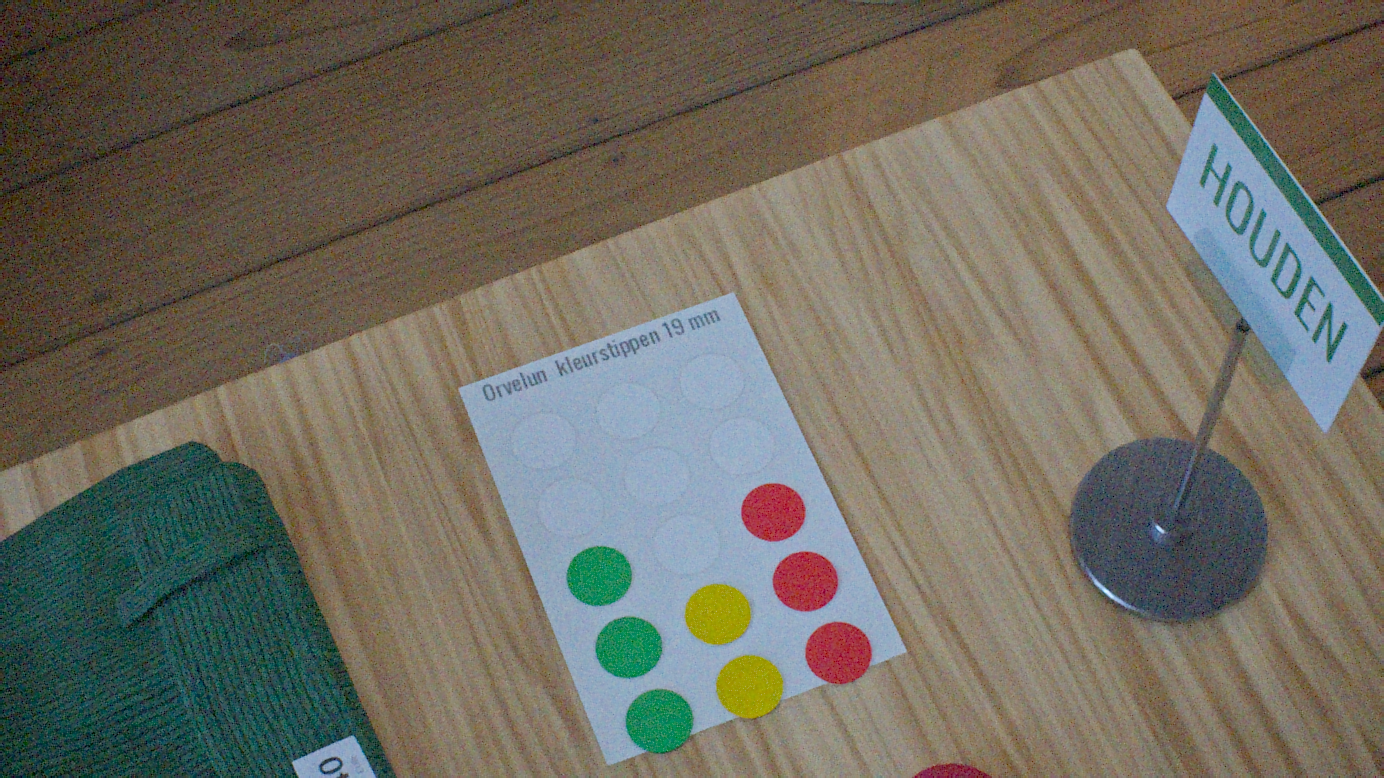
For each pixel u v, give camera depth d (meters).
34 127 1.663
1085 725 0.571
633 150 1.630
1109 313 0.641
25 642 0.566
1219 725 0.570
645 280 0.652
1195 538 0.594
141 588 0.568
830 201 0.666
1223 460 0.609
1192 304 0.642
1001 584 0.595
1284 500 0.606
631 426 0.624
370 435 0.625
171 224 1.607
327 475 0.619
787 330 0.641
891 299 0.646
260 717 0.550
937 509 0.608
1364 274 0.447
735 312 0.644
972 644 0.585
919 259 0.653
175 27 1.714
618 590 0.596
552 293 0.650
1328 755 0.563
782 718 0.575
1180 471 0.606
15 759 0.541
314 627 0.575
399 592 0.598
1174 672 0.579
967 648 0.585
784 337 0.640
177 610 0.563
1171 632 0.585
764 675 0.581
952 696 0.577
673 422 0.624
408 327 0.645
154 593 0.564
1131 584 0.588
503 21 1.704
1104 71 0.691
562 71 1.674
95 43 1.708
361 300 1.565
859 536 0.604
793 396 0.629
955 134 0.678
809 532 0.604
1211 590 0.586
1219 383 0.528
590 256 0.657
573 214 1.600
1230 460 0.613
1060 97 0.686
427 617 0.594
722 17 1.699
